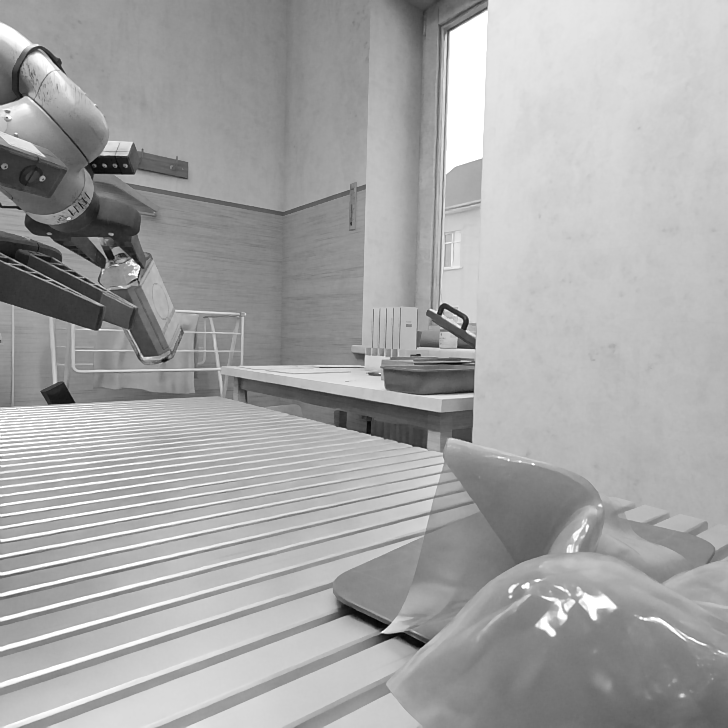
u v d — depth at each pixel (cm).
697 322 66.6
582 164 78.6
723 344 64.4
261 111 258.0
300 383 137.5
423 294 227.4
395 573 37.2
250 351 261.4
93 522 48.1
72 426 95.1
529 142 85.7
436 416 103.6
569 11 80.0
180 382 190.2
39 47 51.5
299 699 25.5
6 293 34.0
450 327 145.9
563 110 80.9
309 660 28.6
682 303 68.0
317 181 243.5
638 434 72.5
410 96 227.2
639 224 72.1
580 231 78.9
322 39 239.1
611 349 75.4
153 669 27.4
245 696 26.3
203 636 30.5
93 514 50.9
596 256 77.0
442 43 219.7
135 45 222.1
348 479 65.1
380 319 171.2
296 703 25.2
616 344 74.8
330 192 235.4
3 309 199.3
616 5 74.3
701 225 66.1
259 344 264.1
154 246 231.1
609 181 75.4
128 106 221.7
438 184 222.7
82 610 33.0
